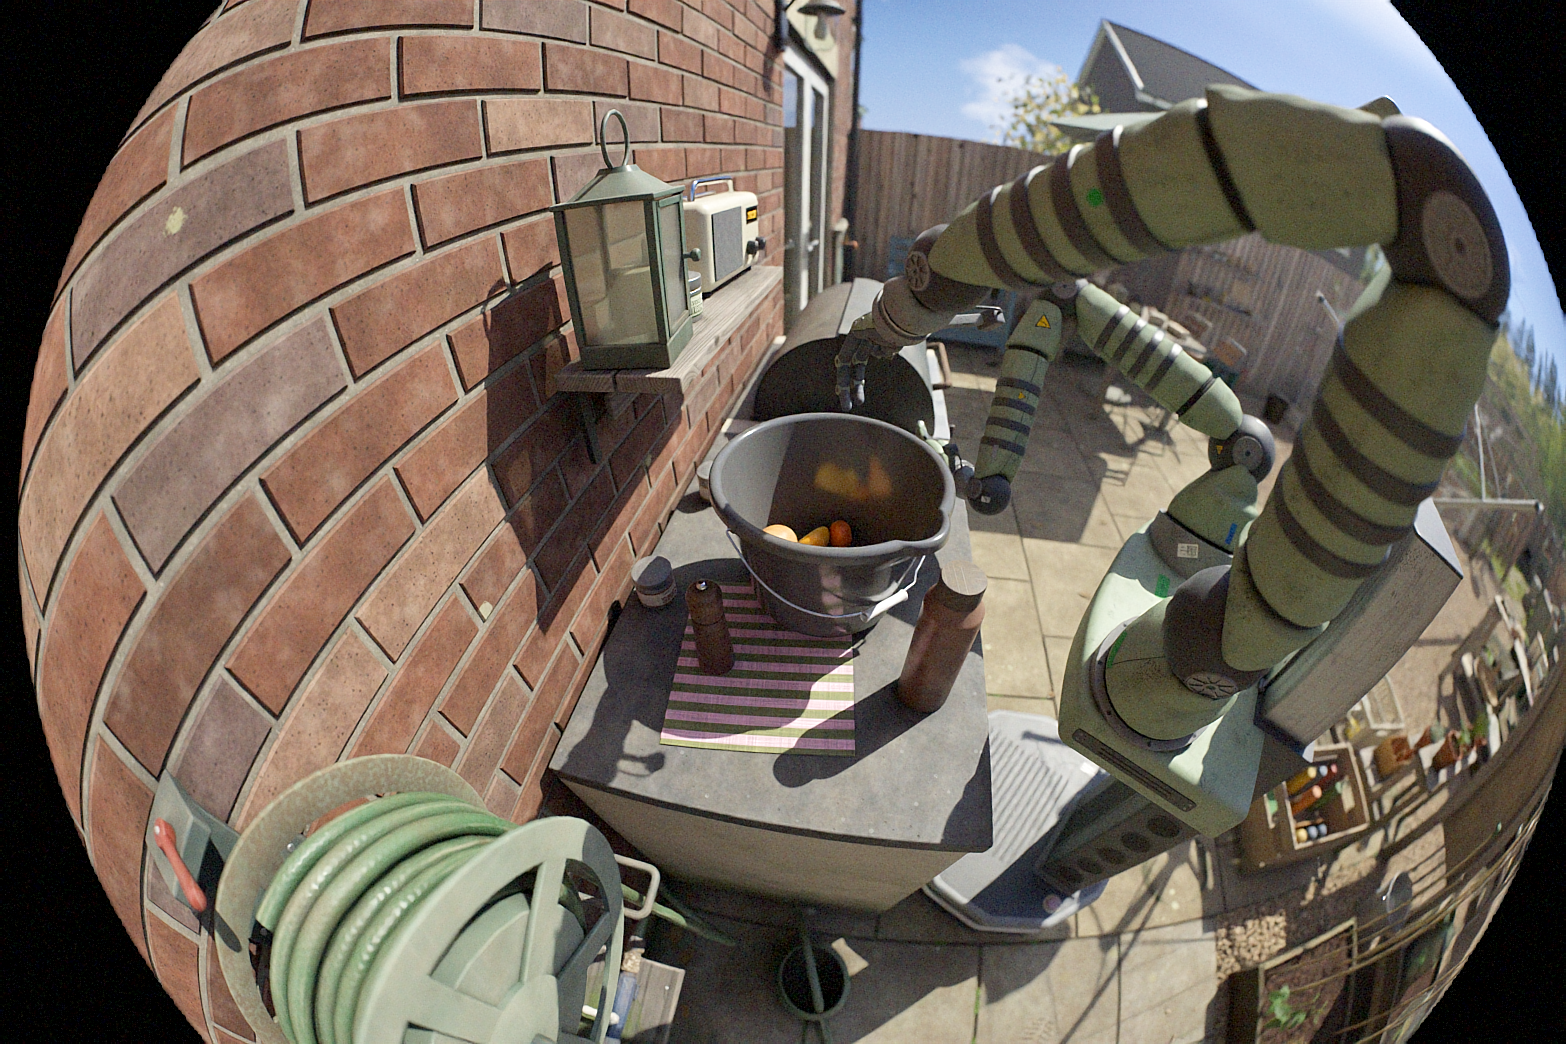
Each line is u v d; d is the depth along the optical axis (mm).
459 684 445
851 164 3510
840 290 1454
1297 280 3159
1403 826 845
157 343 98
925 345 1450
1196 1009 727
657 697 682
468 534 451
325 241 216
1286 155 104
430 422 381
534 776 585
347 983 112
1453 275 53
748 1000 940
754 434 767
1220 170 140
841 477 863
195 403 144
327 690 274
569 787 635
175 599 137
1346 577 188
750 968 1009
